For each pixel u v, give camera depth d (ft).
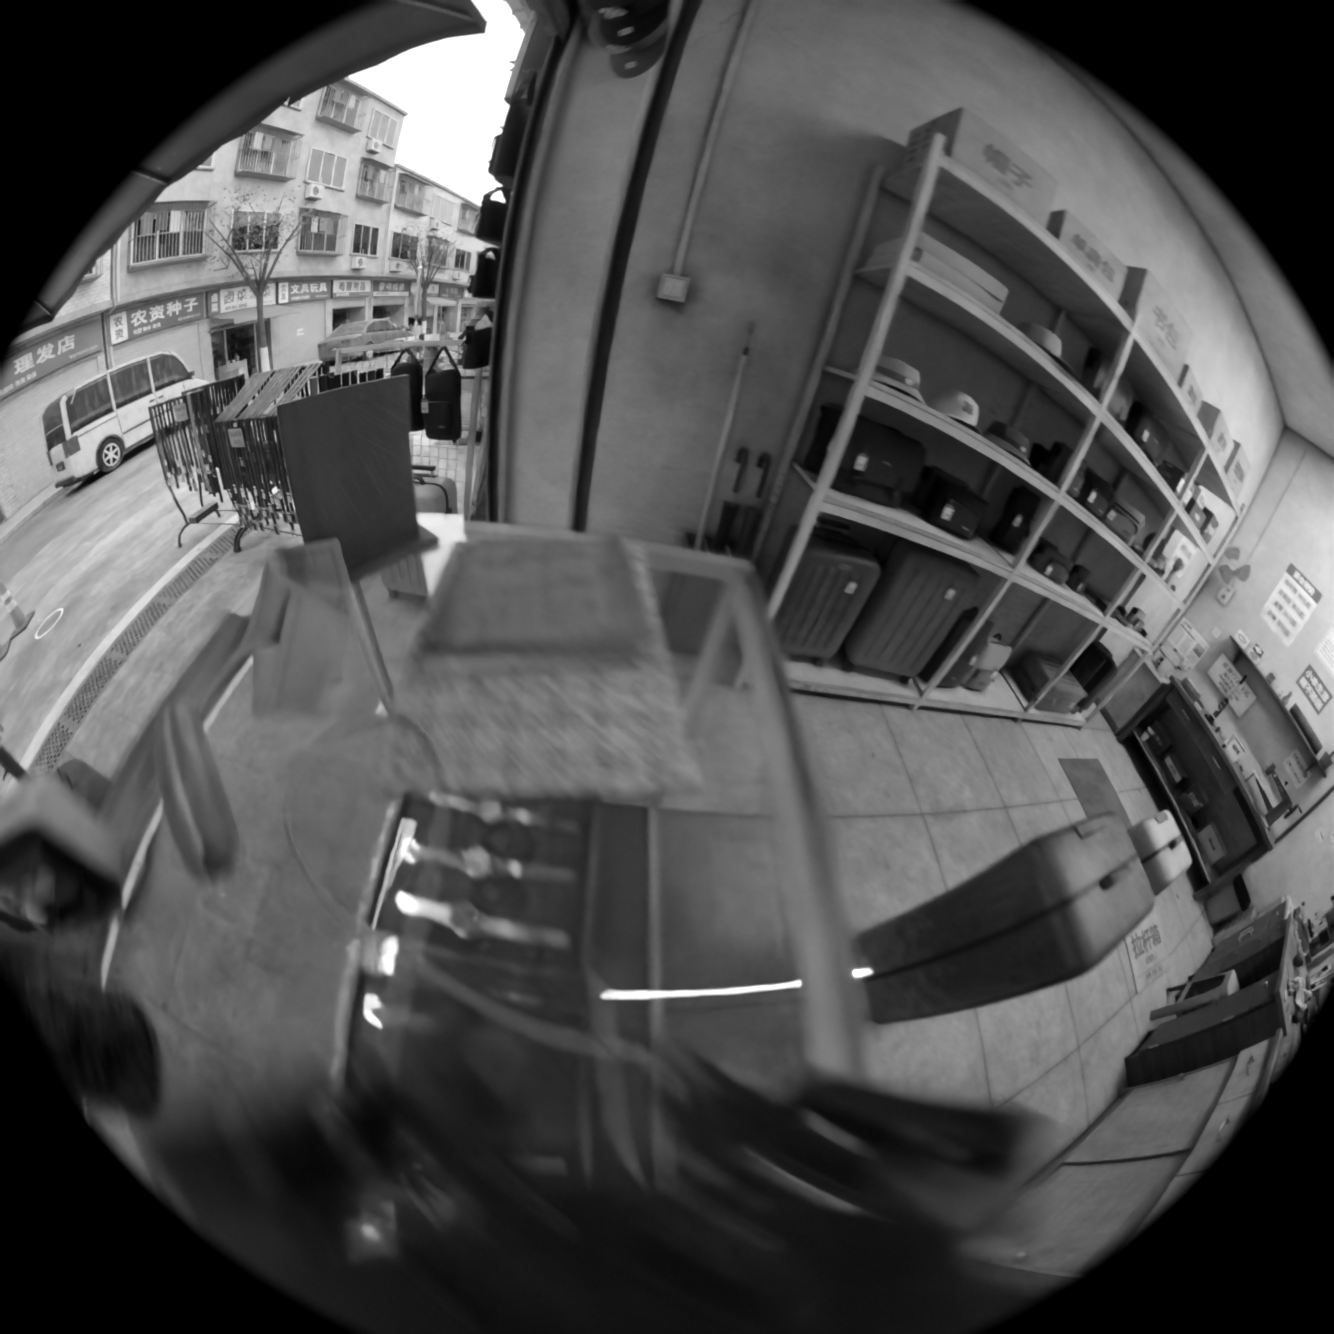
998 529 4.780
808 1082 0.196
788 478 4.928
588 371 3.870
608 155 1.913
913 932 2.566
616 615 1.052
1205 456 2.542
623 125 1.662
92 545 4.460
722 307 3.451
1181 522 3.624
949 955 2.146
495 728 0.820
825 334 3.511
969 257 2.551
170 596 4.368
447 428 4.487
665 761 0.853
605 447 4.627
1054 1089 1.954
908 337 3.476
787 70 1.172
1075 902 1.449
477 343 3.123
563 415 3.899
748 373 3.997
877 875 4.057
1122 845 1.768
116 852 0.299
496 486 4.313
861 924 3.620
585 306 3.081
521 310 3.040
